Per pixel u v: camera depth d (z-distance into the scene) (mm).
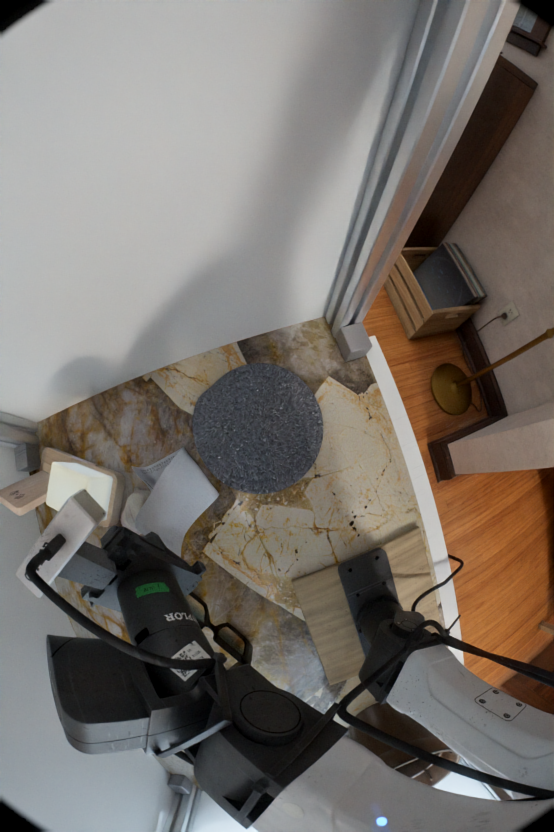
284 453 362
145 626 139
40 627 229
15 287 140
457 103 74
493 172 621
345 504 357
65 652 78
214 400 372
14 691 111
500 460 719
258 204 183
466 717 89
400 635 202
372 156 152
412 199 167
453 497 1091
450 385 1161
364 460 369
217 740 67
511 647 900
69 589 310
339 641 307
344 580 318
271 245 234
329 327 408
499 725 64
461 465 944
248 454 359
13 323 170
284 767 53
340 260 285
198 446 359
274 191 174
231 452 359
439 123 91
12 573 228
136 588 164
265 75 79
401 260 1065
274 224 209
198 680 110
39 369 251
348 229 237
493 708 82
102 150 91
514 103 279
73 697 59
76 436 362
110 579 157
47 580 120
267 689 104
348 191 188
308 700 290
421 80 72
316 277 306
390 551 336
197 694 95
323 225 225
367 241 222
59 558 125
